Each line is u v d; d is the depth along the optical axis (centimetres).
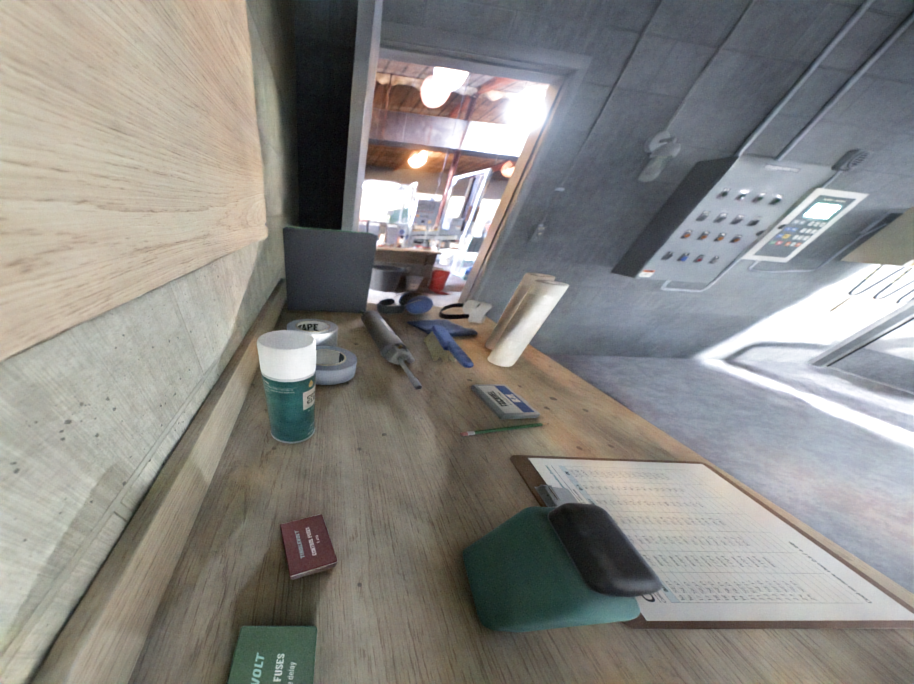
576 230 195.8
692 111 154.1
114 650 18.4
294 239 79.4
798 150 170.5
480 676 21.7
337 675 21.1
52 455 16.0
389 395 54.7
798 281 238.5
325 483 35.9
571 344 273.5
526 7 124.8
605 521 16.8
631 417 54.6
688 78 144.6
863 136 167.6
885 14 133.3
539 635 24.2
